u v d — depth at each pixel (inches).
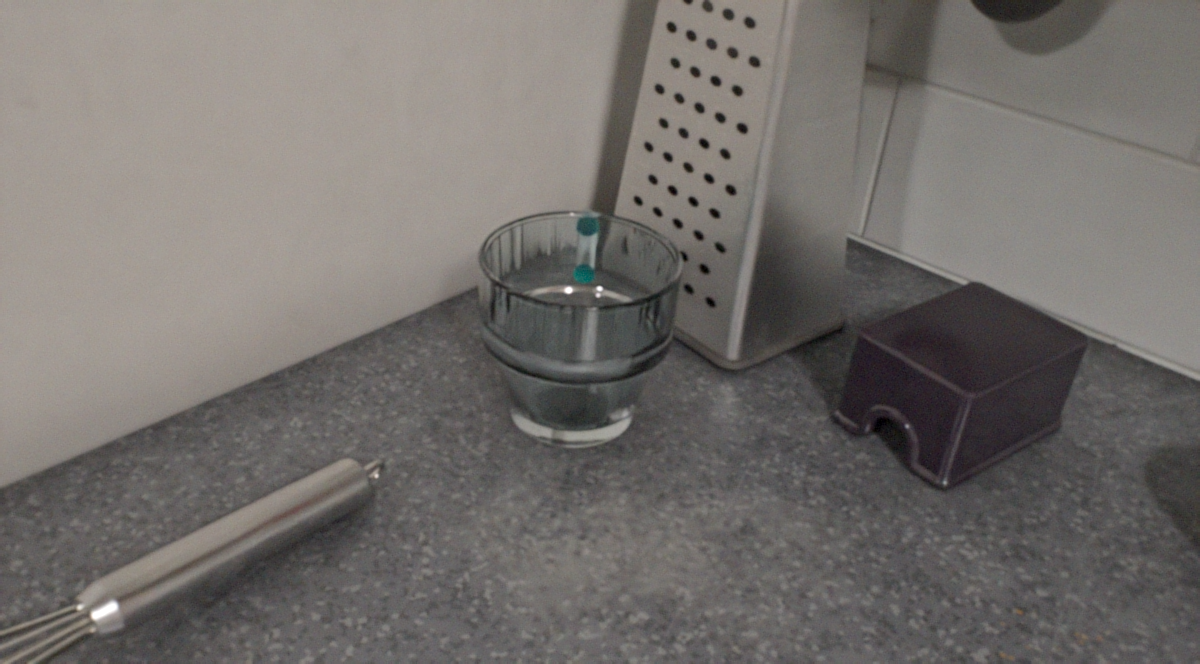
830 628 16.31
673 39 20.56
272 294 20.19
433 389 20.67
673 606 16.48
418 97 20.59
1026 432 19.88
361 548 17.14
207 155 18.01
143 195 17.53
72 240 17.03
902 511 18.53
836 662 15.79
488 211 23.30
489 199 23.16
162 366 19.20
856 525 18.18
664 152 23.23
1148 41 20.56
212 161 18.13
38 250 16.72
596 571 16.98
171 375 19.42
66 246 17.00
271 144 18.78
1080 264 23.03
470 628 15.93
